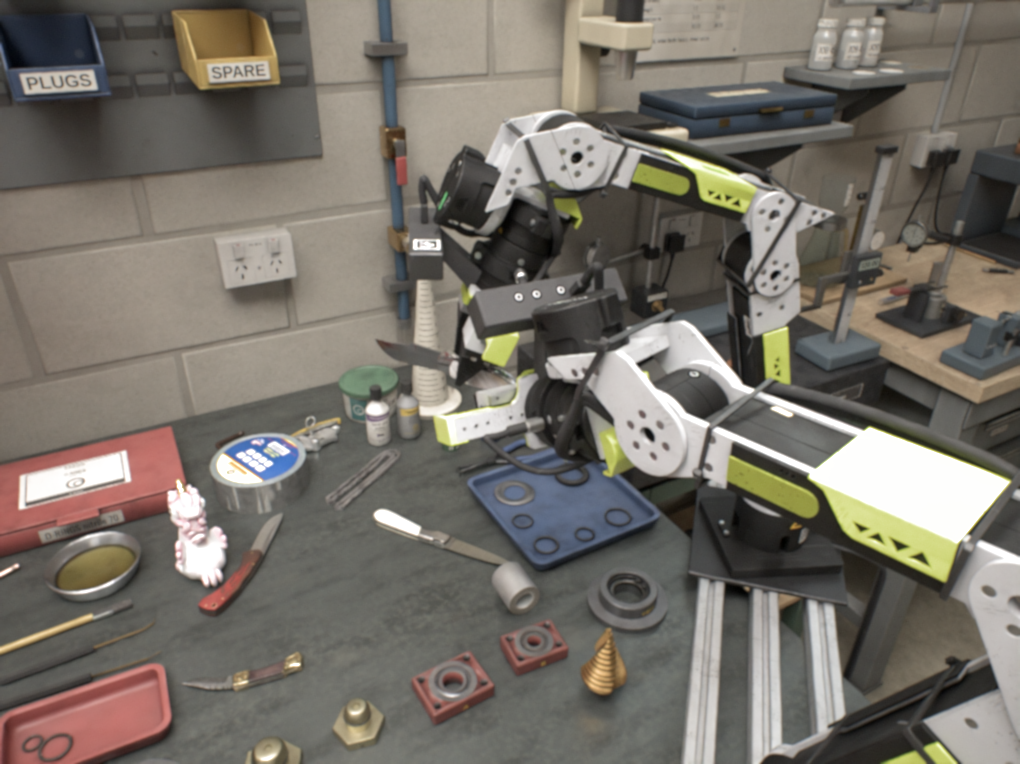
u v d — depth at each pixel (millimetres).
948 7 1821
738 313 833
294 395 1369
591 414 522
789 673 864
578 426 538
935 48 1867
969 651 2024
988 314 1713
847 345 1501
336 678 849
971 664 431
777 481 415
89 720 796
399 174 1277
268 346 1366
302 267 1330
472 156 670
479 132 1379
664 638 905
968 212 2031
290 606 939
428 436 1263
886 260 1997
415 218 734
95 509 1031
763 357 816
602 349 472
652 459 480
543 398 578
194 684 832
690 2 1464
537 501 1116
